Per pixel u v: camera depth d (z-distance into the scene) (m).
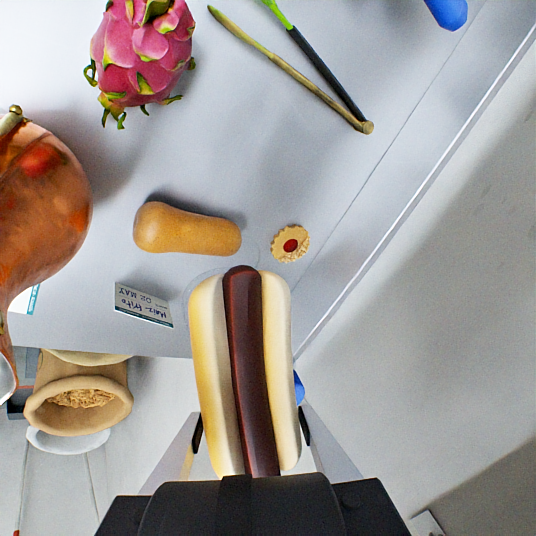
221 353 0.165
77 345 0.415
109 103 0.233
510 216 0.287
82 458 1.629
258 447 0.170
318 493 0.066
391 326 0.384
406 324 0.367
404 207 0.374
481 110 0.313
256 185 0.371
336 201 0.437
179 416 0.868
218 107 0.293
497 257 0.292
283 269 0.484
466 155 0.335
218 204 0.367
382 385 0.377
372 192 0.420
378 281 0.413
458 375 0.304
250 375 0.172
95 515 1.287
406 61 0.331
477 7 0.313
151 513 0.060
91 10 0.201
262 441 0.172
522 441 0.242
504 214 0.292
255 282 0.162
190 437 0.160
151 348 0.481
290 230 0.427
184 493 0.067
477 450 0.271
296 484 0.070
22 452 1.469
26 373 1.354
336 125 0.357
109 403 1.067
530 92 0.280
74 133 0.254
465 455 0.279
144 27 0.165
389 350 0.380
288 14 0.257
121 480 1.328
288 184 0.387
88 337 0.414
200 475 0.710
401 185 0.382
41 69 0.212
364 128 0.350
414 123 0.378
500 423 0.260
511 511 0.234
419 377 0.340
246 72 0.280
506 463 0.248
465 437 0.283
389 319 0.388
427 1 0.250
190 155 0.315
